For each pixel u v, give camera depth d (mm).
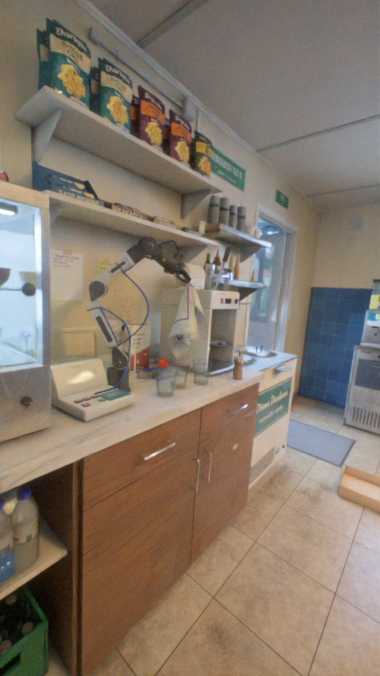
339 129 1889
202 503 1295
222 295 1413
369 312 2998
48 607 969
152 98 1233
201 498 1281
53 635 959
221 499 1432
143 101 1200
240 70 1453
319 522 1732
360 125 1840
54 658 934
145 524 1013
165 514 1094
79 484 801
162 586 1150
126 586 985
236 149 2083
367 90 1535
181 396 1119
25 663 831
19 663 819
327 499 1937
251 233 2129
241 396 1432
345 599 1292
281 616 1207
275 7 1127
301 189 2973
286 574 1392
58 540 864
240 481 1573
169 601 1238
